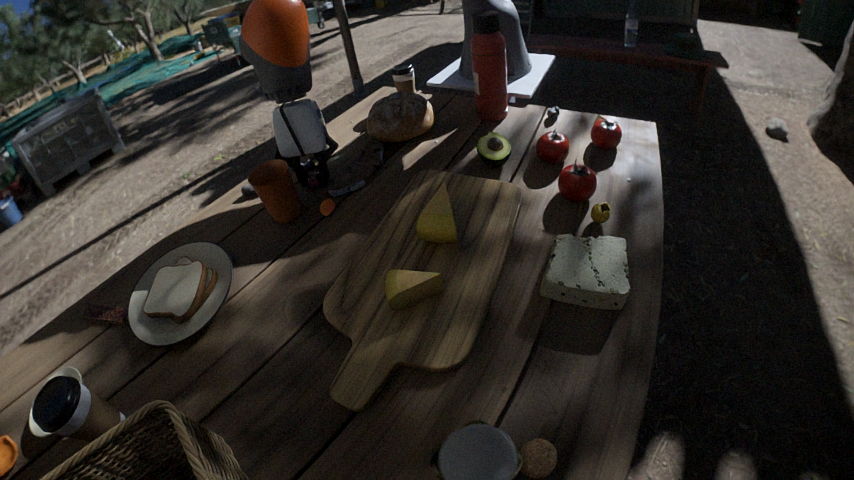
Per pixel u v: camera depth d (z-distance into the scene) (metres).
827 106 0.976
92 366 0.238
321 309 0.365
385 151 0.700
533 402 0.216
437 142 0.697
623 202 0.425
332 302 0.356
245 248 0.480
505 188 0.500
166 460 0.156
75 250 1.374
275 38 0.502
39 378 0.191
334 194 0.577
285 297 0.385
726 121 1.508
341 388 0.250
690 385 0.486
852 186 0.668
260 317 0.354
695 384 0.480
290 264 0.442
